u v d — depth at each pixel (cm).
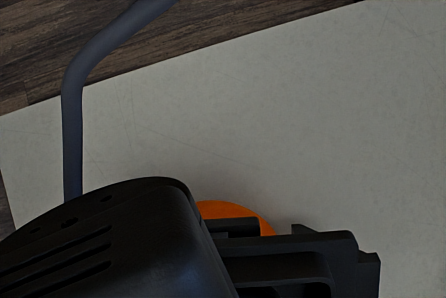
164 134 30.8
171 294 8.3
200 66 31.3
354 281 21.7
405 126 30.5
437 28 31.3
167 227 9.2
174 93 31.1
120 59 127.5
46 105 31.2
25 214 30.3
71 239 10.3
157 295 8.2
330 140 30.5
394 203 29.9
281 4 128.3
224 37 127.5
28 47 128.7
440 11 31.4
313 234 21.7
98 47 13.5
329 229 29.8
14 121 31.2
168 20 128.5
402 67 31.0
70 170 16.3
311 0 128.3
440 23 31.3
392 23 31.4
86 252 9.6
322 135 30.5
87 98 31.2
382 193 30.0
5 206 123.2
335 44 31.3
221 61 31.3
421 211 29.7
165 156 30.6
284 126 30.7
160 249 8.6
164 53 127.3
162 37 127.9
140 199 10.8
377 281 24.6
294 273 19.9
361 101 30.7
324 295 21.2
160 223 9.5
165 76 31.3
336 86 30.9
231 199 30.2
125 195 13.9
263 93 31.0
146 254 8.6
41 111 31.2
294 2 128.3
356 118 30.6
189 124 30.8
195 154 30.6
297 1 128.3
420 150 30.2
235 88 31.0
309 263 20.5
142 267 8.4
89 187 30.5
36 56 128.2
